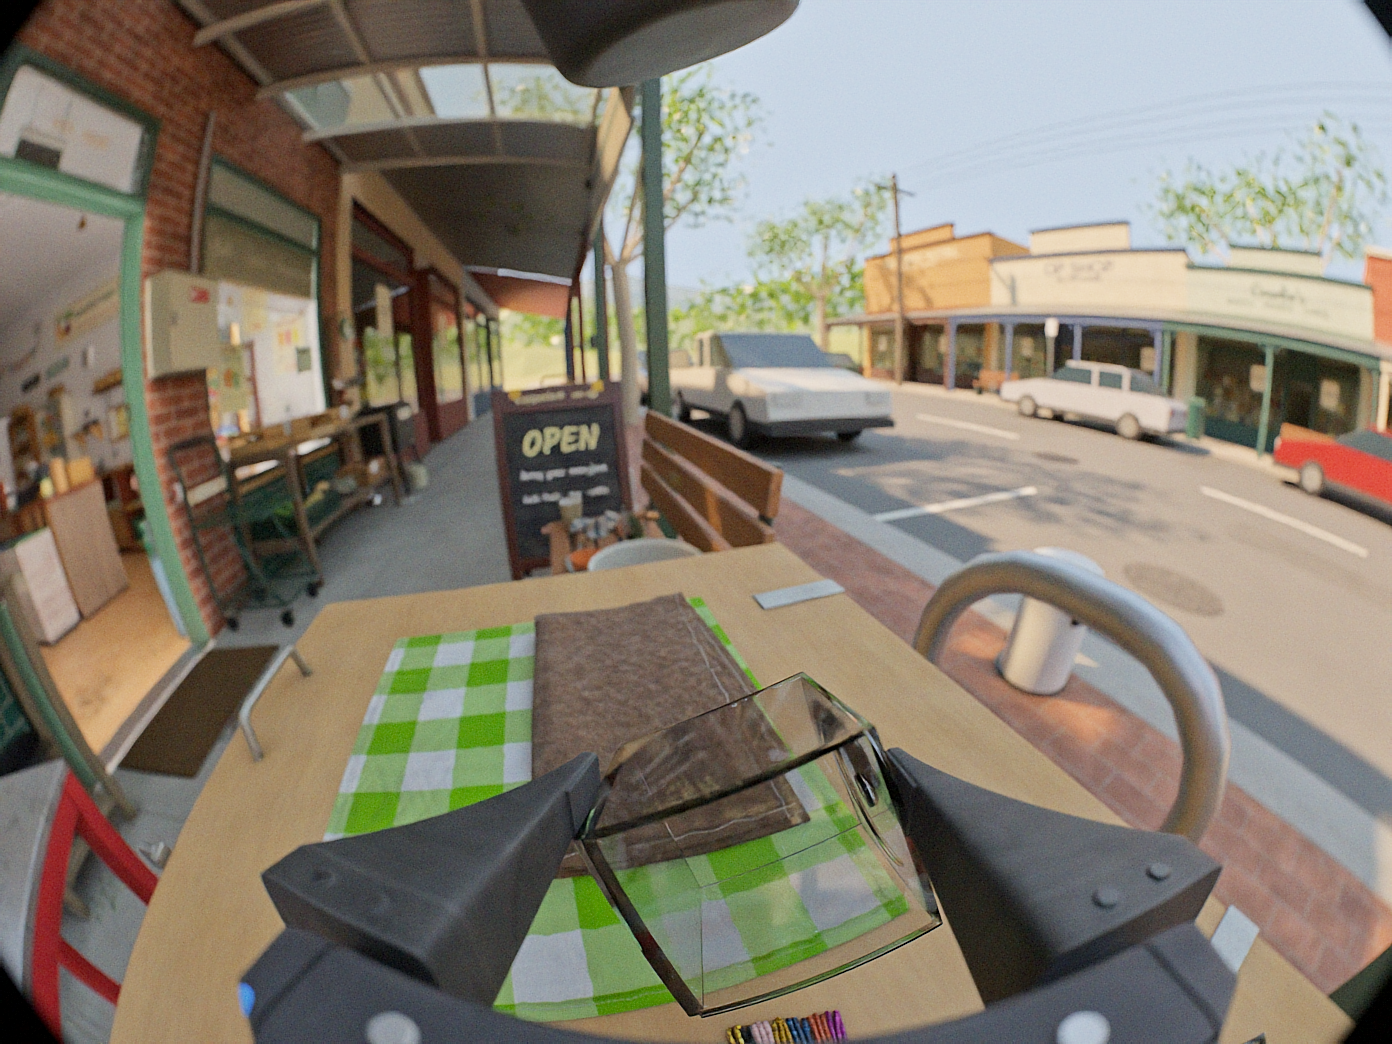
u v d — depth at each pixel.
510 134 2.783
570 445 1.847
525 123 2.627
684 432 1.140
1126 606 0.282
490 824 0.077
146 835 0.451
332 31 1.072
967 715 0.287
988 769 0.236
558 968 0.138
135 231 0.761
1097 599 0.308
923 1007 0.108
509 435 1.772
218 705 1.043
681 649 0.368
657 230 1.651
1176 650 0.232
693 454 1.069
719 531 0.908
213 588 1.432
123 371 0.936
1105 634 0.301
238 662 1.306
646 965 0.144
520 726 0.299
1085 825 0.056
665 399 1.871
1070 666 1.179
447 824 0.074
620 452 1.901
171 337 1.067
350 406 3.374
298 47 1.065
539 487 1.822
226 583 1.625
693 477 1.070
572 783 0.104
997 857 0.057
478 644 0.398
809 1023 0.111
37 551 0.830
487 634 0.415
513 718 0.307
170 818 0.553
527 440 1.794
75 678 0.790
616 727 0.283
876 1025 0.105
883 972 0.130
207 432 1.533
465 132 2.649
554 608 0.467
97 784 0.461
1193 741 0.199
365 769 0.238
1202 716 0.197
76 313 1.579
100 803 0.364
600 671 0.341
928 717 0.292
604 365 3.914
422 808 0.218
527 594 0.496
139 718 0.818
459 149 2.914
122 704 0.834
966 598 0.473
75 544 1.209
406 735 0.276
